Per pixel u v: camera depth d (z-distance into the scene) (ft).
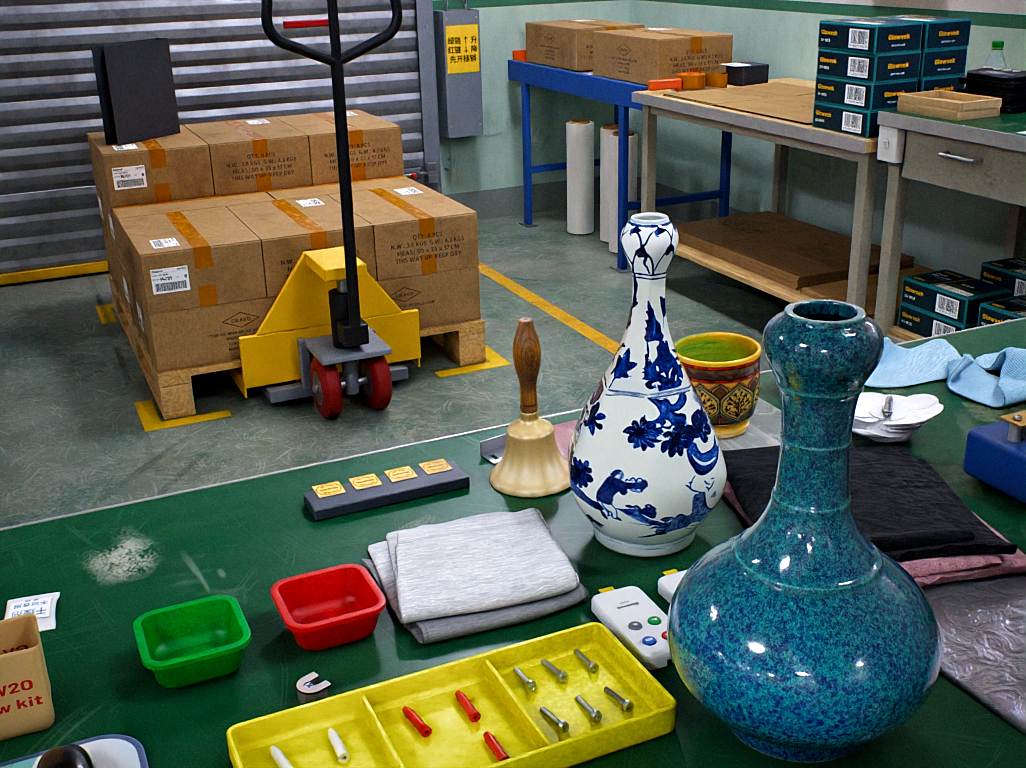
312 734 2.443
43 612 2.907
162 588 3.037
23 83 14.463
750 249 13.048
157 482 9.484
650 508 2.965
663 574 3.038
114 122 12.201
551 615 2.869
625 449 2.975
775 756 2.350
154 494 9.278
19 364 12.252
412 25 16.292
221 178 12.436
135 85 12.363
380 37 9.344
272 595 2.808
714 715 2.292
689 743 2.405
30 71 14.449
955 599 2.872
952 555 2.969
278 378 10.916
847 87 10.365
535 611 2.837
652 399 2.966
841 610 2.178
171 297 10.444
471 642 2.769
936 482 3.374
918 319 10.381
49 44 14.438
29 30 14.313
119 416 10.831
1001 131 8.888
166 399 10.664
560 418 4.030
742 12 15.243
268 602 2.959
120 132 12.285
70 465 9.838
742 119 11.750
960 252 12.484
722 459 3.054
